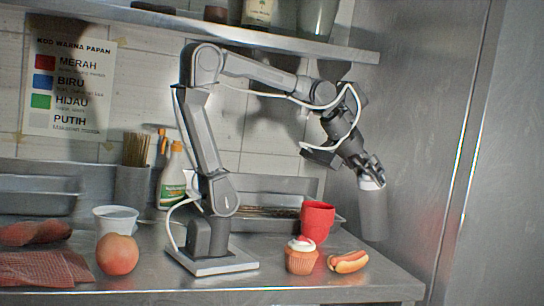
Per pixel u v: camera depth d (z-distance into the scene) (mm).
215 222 1076
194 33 1190
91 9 1103
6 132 1350
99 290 911
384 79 1435
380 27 1473
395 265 1266
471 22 1142
